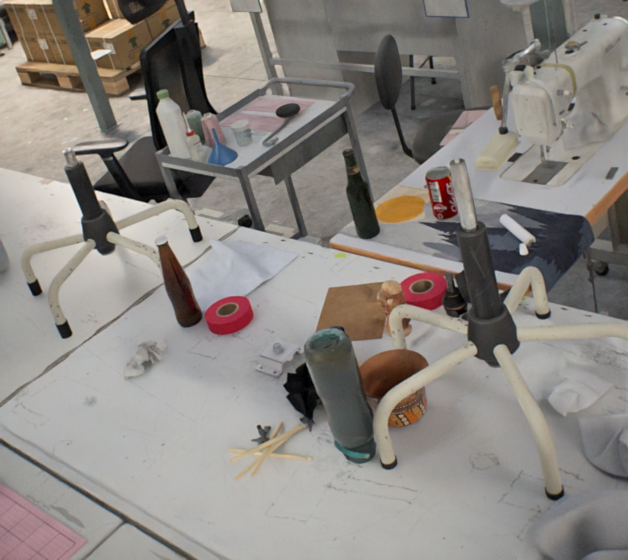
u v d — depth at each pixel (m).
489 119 2.830
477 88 4.530
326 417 1.874
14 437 2.064
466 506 1.594
